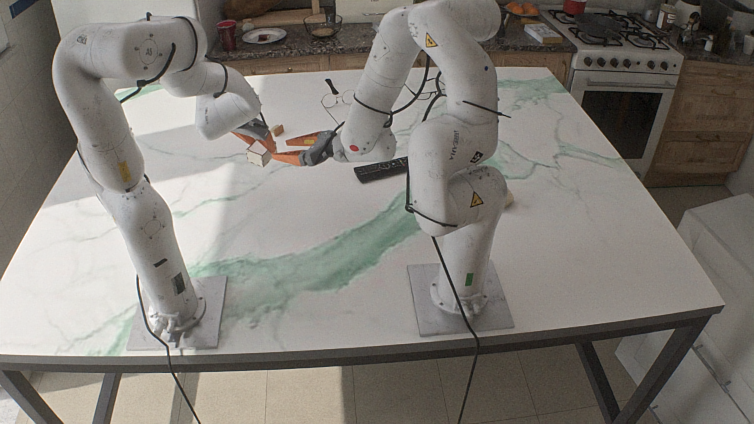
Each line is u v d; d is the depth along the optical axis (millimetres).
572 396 1828
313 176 1427
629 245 1204
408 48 878
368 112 986
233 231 1253
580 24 2174
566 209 1312
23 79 1912
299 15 2343
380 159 1146
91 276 1132
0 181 1757
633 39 2293
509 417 1775
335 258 1180
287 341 1002
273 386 1887
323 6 2518
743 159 2675
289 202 1339
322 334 1016
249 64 2110
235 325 1031
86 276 1131
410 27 774
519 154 1512
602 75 2219
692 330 1113
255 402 1832
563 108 1746
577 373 1906
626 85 2192
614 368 1913
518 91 1840
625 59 2169
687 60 2224
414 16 753
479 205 856
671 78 2242
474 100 780
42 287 1100
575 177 1423
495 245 1210
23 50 1895
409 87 1853
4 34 1709
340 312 1059
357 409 1815
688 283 1100
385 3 2261
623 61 2176
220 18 2287
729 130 2517
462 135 788
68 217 1301
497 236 1234
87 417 1741
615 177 1426
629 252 1185
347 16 2271
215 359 987
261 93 1830
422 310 1049
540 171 1444
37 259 1173
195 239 1231
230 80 931
